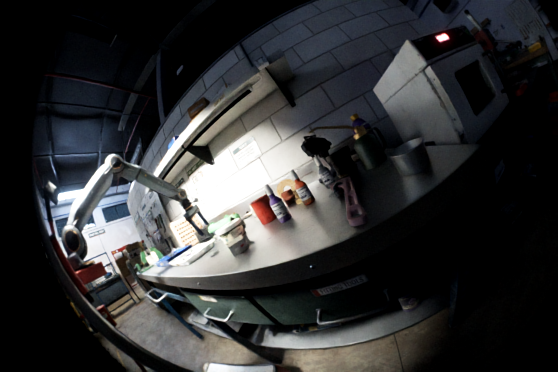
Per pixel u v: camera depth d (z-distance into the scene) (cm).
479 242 20.3
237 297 23.3
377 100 77.9
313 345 31.3
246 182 93.5
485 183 17.4
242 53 90.5
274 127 88.9
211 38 204.3
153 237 123.6
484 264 16.6
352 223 16.5
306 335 38.1
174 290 110.2
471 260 29.0
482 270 16.9
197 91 98.8
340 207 26.5
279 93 87.1
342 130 82.2
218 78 94.8
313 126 84.8
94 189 15.9
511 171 23.7
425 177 17.1
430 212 13.9
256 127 90.5
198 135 74.8
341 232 17.9
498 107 18.0
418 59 23.7
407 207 14.4
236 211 90.8
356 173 44.7
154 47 102.4
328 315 19.9
